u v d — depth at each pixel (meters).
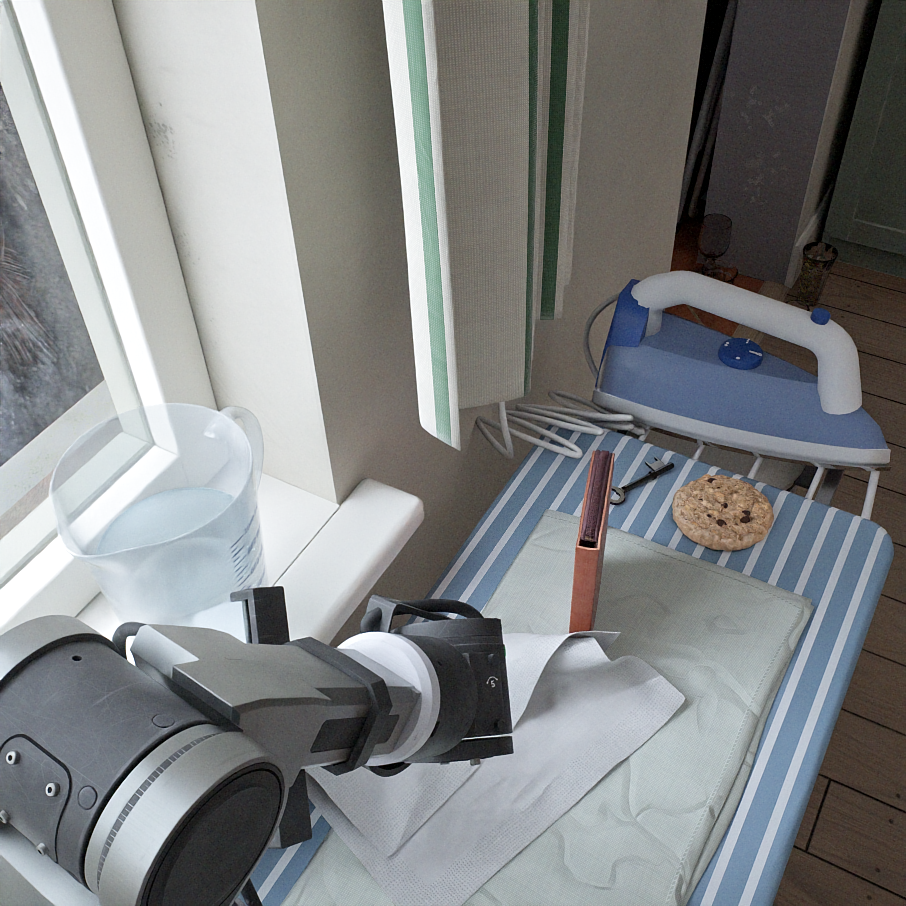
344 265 0.726
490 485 1.148
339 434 0.802
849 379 0.936
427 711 0.456
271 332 0.736
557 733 0.784
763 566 0.895
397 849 0.724
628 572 0.890
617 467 0.982
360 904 0.700
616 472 0.977
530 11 0.512
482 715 0.519
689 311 2.535
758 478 1.347
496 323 0.641
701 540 0.907
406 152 0.537
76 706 0.309
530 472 0.981
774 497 0.950
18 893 0.330
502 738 0.531
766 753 0.772
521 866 0.715
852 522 0.926
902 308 2.518
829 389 0.946
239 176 0.650
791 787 0.753
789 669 0.822
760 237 2.541
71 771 0.298
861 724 1.740
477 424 1.041
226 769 0.294
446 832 0.732
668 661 0.827
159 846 0.280
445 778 0.759
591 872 0.710
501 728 0.520
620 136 1.142
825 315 0.922
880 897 1.541
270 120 0.606
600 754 0.769
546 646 0.775
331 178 0.676
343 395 0.787
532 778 0.759
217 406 0.833
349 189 0.700
